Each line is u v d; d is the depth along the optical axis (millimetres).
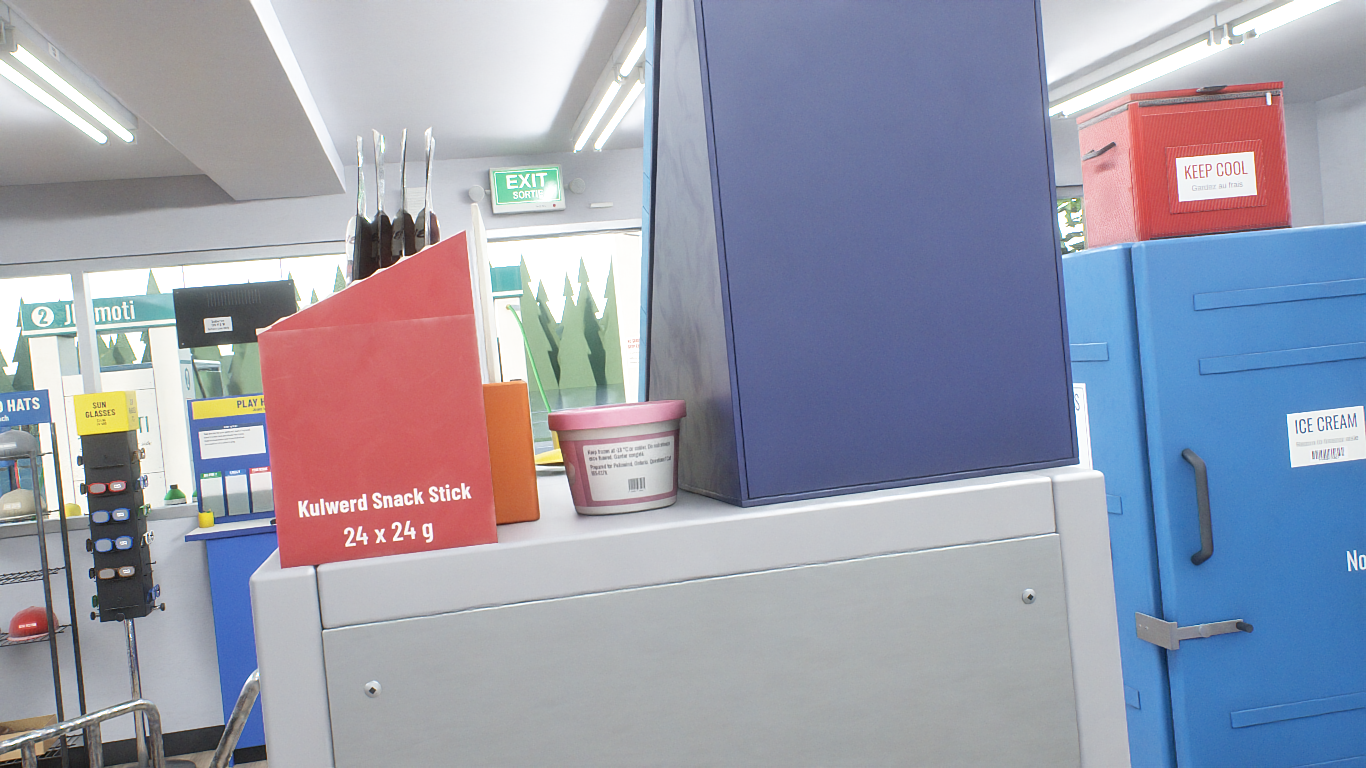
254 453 5454
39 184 5302
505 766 603
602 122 4856
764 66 649
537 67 4062
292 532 591
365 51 3673
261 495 5447
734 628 624
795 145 654
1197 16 4272
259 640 582
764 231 649
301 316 590
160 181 5391
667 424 676
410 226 625
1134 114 2560
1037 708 655
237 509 5426
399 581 594
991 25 682
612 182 5763
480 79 4153
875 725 638
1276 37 4753
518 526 662
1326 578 2409
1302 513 2399
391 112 4532
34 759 3230
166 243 5398
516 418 674
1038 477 658
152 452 10011
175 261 5429
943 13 675
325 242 5547
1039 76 690
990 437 683
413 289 598
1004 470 685
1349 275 2413
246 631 5154
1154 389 2341
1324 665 2410
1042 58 690
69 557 5305
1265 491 2383
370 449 596
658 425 671
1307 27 4633
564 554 608
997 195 684
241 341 5491
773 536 628
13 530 5318
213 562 5127
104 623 5366
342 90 4128
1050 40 4406
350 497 595
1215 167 2574
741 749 625
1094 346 2493
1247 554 2377
